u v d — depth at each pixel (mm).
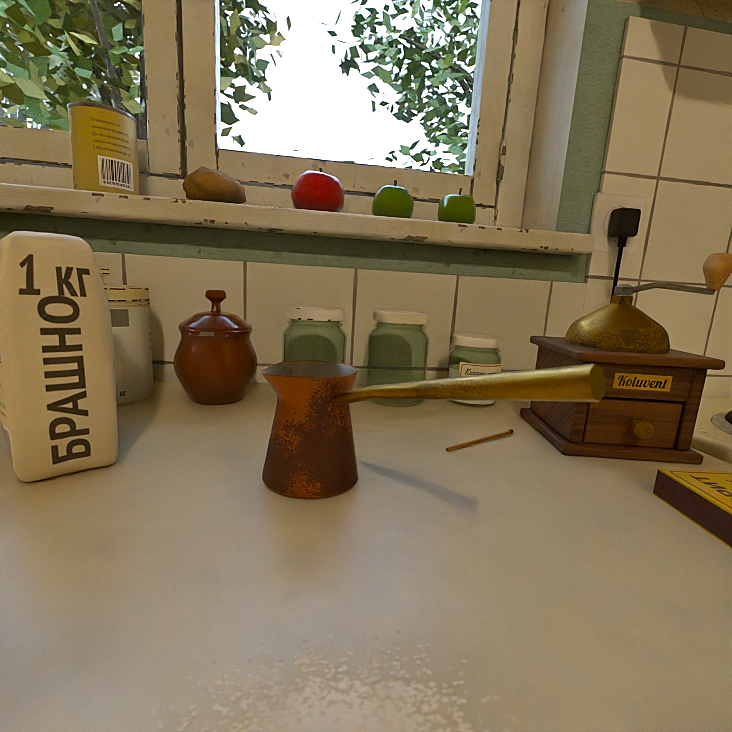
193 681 150
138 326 459
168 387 539
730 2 601
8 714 136
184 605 185
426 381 214
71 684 147
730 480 299
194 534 236
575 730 141
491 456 373
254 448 361
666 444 387
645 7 583
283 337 587
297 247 574
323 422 279
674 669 167
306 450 278
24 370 263
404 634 176
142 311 463
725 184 648
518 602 198
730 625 191
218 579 202
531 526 264
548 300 640
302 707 143
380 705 146
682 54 596
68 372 277
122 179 532
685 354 386
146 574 202
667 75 599
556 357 429
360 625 179
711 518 266
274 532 242
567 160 610
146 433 380
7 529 231
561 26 625
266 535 239
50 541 223
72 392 281
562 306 646
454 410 510
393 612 188
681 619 193
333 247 581
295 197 560
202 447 356
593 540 252
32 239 256
